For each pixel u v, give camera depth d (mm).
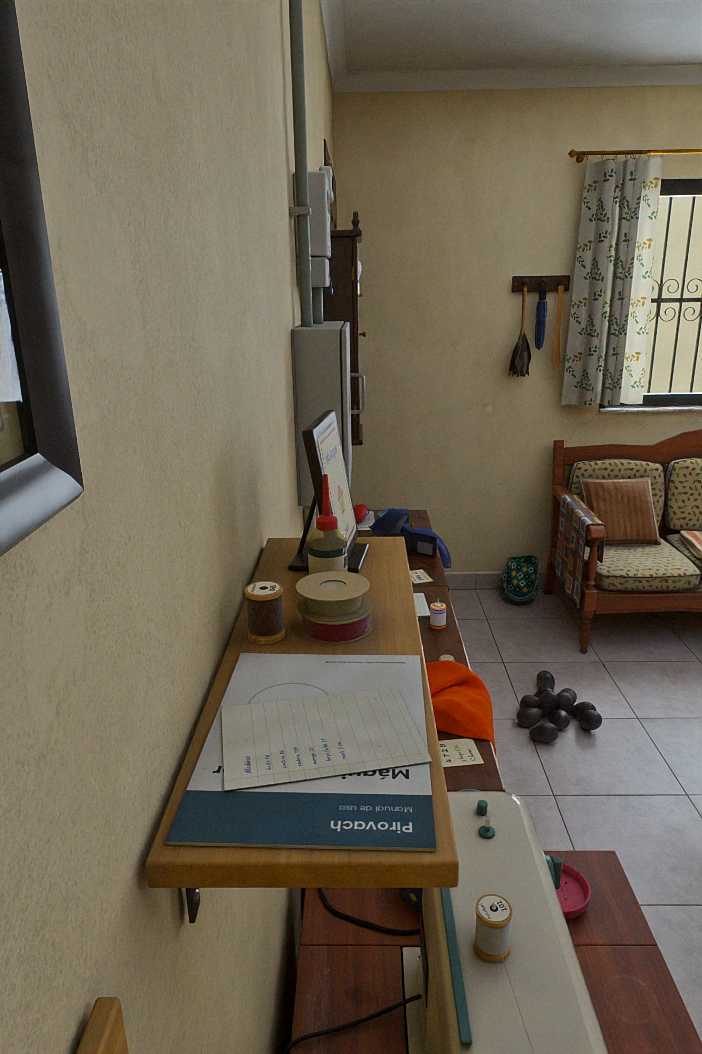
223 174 640
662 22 2620
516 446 3735
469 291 3492
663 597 3178
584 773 2470
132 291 382
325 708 504
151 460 413
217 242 610
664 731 2694
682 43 2852
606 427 3696
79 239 311
